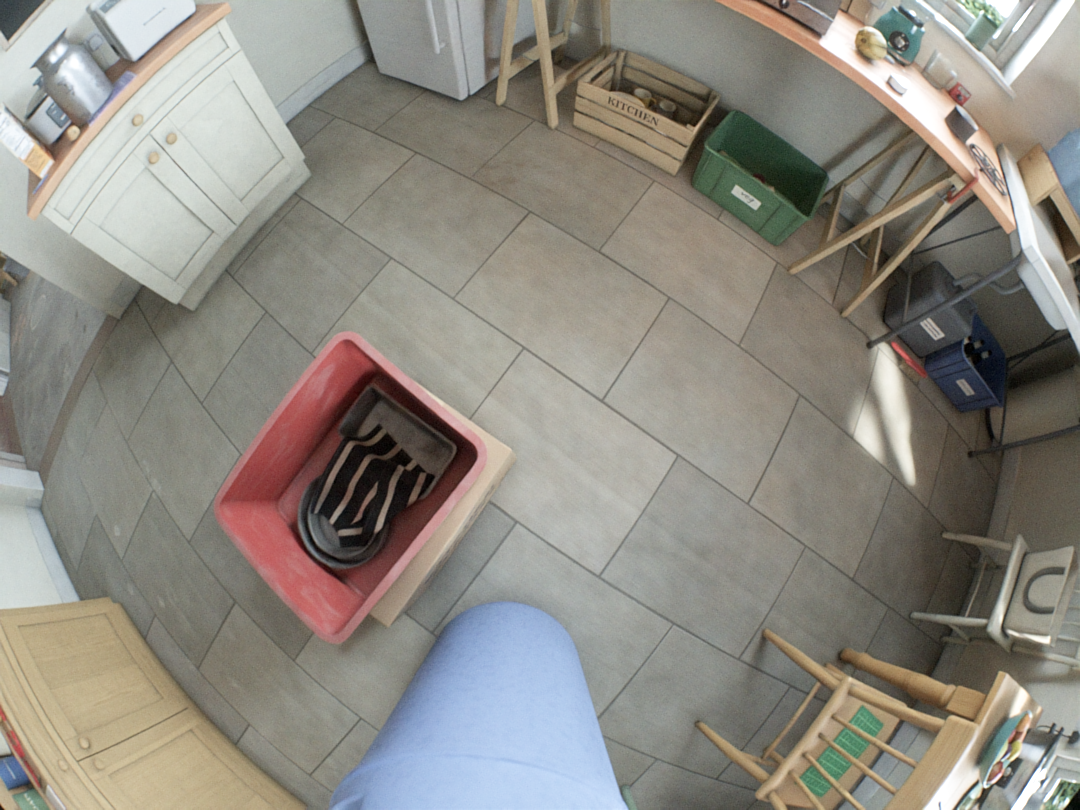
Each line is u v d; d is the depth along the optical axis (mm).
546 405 1241
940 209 705
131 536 1064
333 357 711
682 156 1365
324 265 1367
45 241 749
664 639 1050
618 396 1249
